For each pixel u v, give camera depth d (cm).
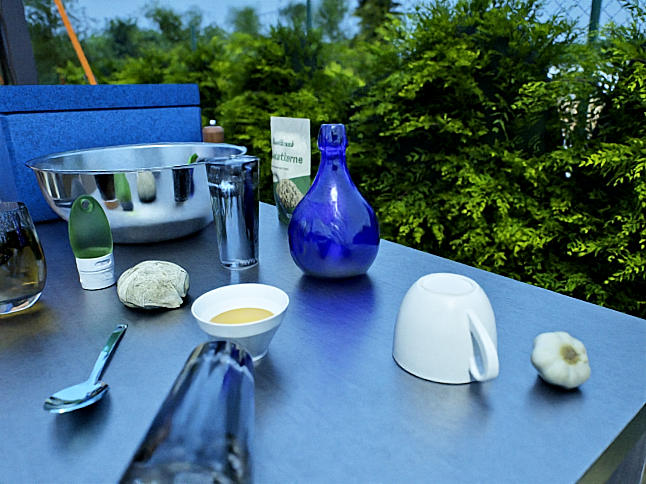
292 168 84.2
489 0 154.9
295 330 49.9
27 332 50.6
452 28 159.1
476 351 39.9
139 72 383.0
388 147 186.4
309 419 36.4
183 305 56.2
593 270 139.7
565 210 148.9
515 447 33.1
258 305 48.3
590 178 137.8
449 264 67.5
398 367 42.9
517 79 145.9
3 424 36.5
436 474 31.0
